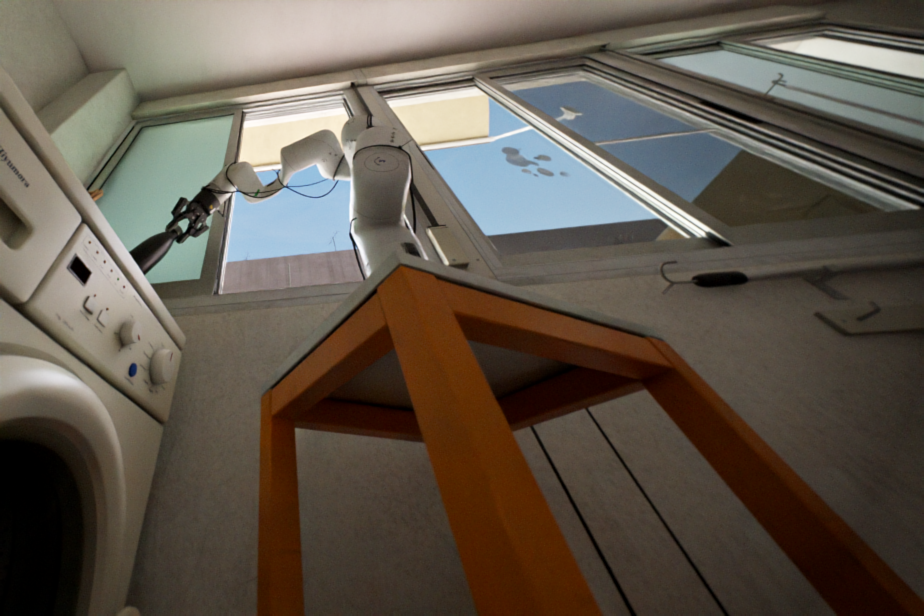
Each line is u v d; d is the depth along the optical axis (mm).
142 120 1861
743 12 1679
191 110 1844
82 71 1824
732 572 391
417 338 201
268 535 300
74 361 368
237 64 1867
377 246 478
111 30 1743
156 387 534
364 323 259
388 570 431
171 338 622
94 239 419
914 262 600
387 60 1860
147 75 1903
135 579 459
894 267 602
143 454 485
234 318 760
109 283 440
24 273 310
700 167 1024
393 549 445
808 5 1696
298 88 1774
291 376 354
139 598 445
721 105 1149
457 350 194
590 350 264
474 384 179
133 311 492
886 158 855
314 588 429
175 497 523
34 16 1512
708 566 397
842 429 471
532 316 259
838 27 1494
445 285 242
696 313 621
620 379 323
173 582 451
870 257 654
